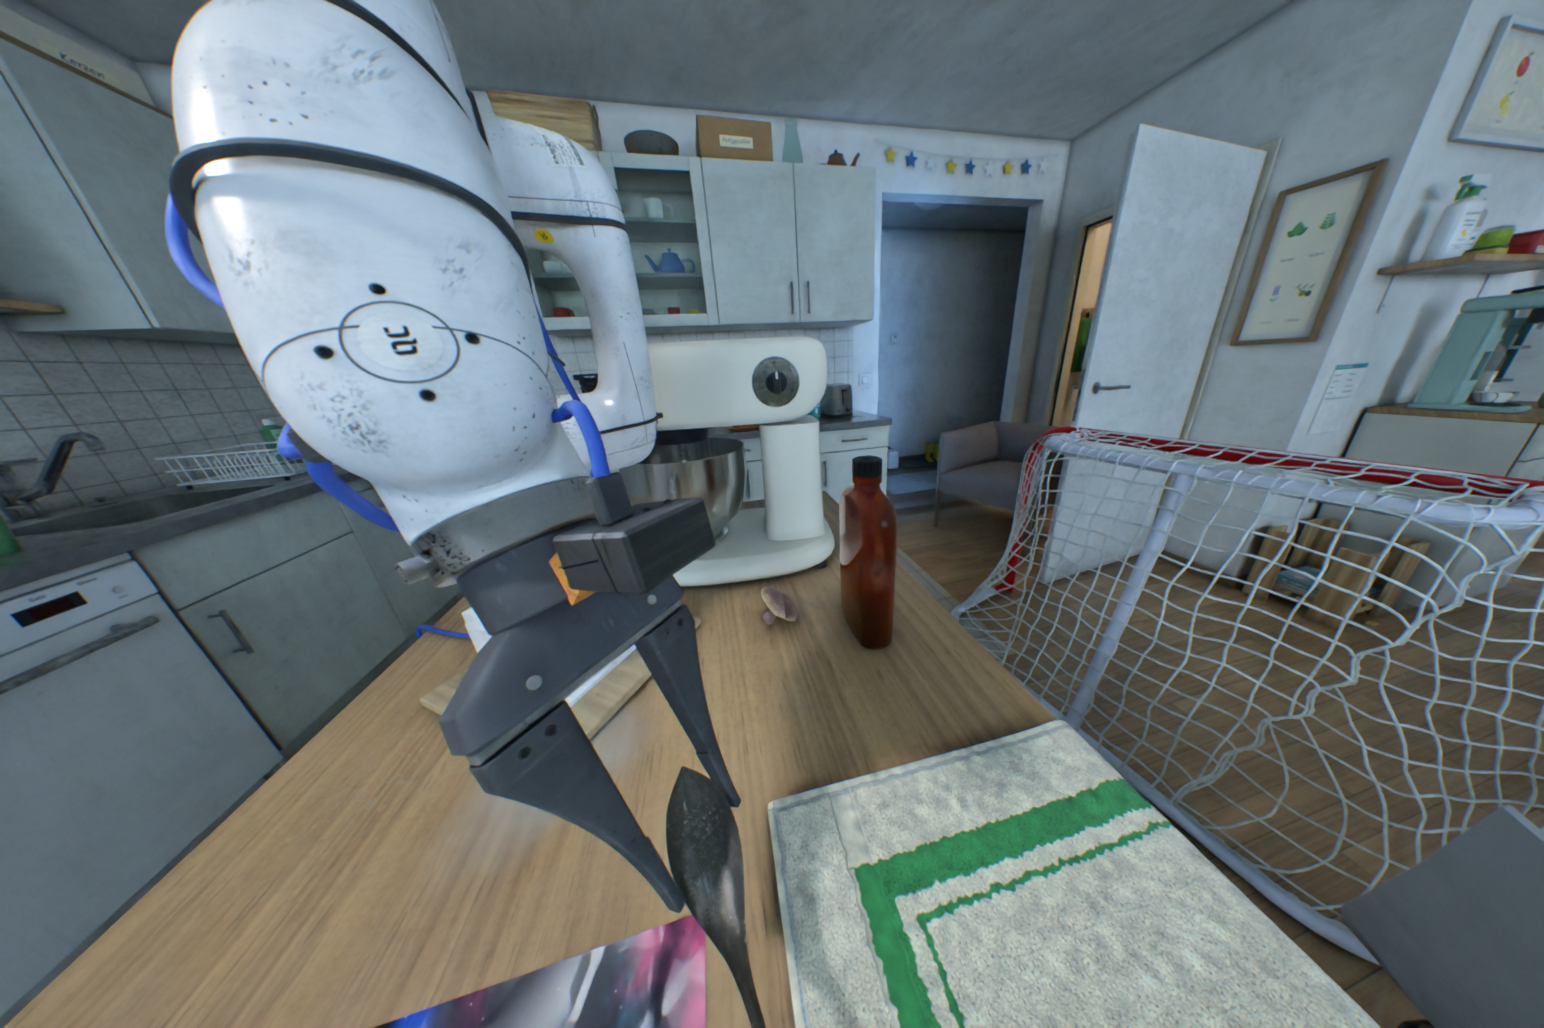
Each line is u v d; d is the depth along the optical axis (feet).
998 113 6.835
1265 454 3.470
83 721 2.745
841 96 6.172
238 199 0.321
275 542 4.087
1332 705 4.177
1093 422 5.739
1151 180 4.707
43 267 3.628
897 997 0.605
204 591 3.489
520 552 0.513
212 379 5.158
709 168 5.674
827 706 1.142
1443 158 4.401
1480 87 4.115
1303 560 6.224
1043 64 5.733
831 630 1.467
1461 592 2.365
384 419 0.347
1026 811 0.840
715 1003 0.617
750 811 0.882
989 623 5.759
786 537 1.988
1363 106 4.506
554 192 0.901
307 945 0.708
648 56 5.184
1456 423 4.867
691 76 5.577
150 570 3.181
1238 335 5.762
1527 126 4.508
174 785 3.133
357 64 0.376
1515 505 2.219
